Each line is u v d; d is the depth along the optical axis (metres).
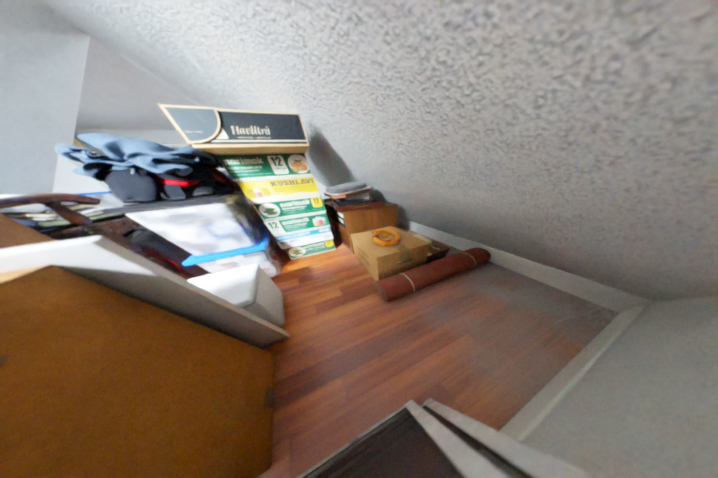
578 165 0.235
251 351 0.400
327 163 1.053
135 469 0.158
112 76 1.916
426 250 0.737
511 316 0.569
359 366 0.455
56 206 0.503
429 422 0.232
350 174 1.003
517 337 0.499
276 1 0.245
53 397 0.136
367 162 0.664
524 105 0.202
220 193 0.635
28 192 1.451
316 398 0.396
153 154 0.437
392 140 0.424
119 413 0.164
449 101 0.248
